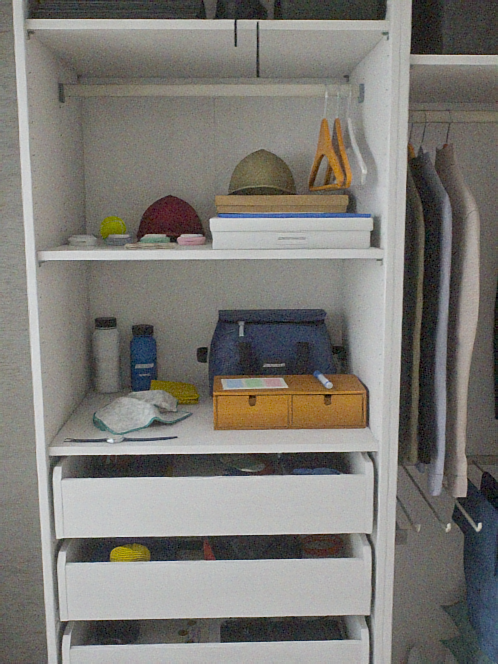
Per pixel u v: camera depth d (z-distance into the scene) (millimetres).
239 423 1710
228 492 1613
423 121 1776
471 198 1610
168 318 2119
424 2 1630
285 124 2038
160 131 2031
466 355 1649
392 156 1500
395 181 1509
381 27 1470
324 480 1615
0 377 2161
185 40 1558
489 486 1992
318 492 1619
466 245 1614
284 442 1623
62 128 1774
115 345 2041
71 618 1651
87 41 1563
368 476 1615
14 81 2024
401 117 1487
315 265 2107
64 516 1610
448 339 1762
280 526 1630
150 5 1465
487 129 2057
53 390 1661
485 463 2158
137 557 1710
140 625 1955
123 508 1611
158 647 1671
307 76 1995
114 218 1866
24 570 2265
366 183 1740
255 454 2040
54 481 1595
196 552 1929
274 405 1706
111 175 2047
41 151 1571
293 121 2038
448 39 1486
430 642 2318
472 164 2072
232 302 2117
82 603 1646
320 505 1624
